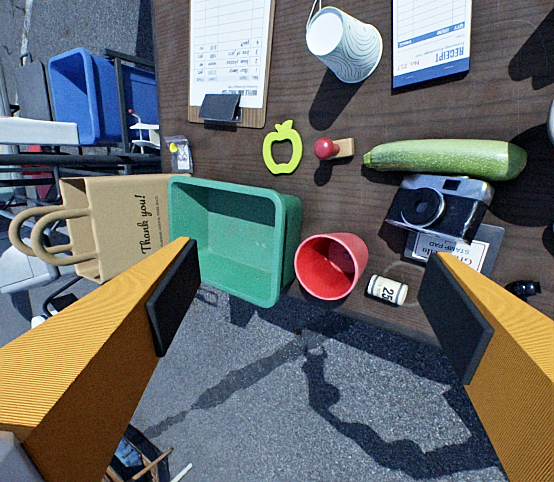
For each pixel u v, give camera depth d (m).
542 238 0.391
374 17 0.452
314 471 1.760
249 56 0.587
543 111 0.367
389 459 1.448
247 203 0.665
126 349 0.062
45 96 1.301
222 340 2.014
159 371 2.613
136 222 0.656
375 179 0.499
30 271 1.797
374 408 1.439
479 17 0.383
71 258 0.562
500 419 0.060
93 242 0.701
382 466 1.480
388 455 1.447
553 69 0.355
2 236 1.780
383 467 1.477
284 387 1.763
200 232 0.739
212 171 0.715
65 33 2.384
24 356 0.051
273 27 0.548
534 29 0.357
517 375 0.056
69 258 0.560
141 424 3.064
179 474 2.519
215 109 0.640
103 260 0.609
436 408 1.265
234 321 1.903
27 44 2.818
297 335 1.623
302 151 0.567
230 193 0.689
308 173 0.569
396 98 0.457
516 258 0.411
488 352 0.065
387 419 1.411
